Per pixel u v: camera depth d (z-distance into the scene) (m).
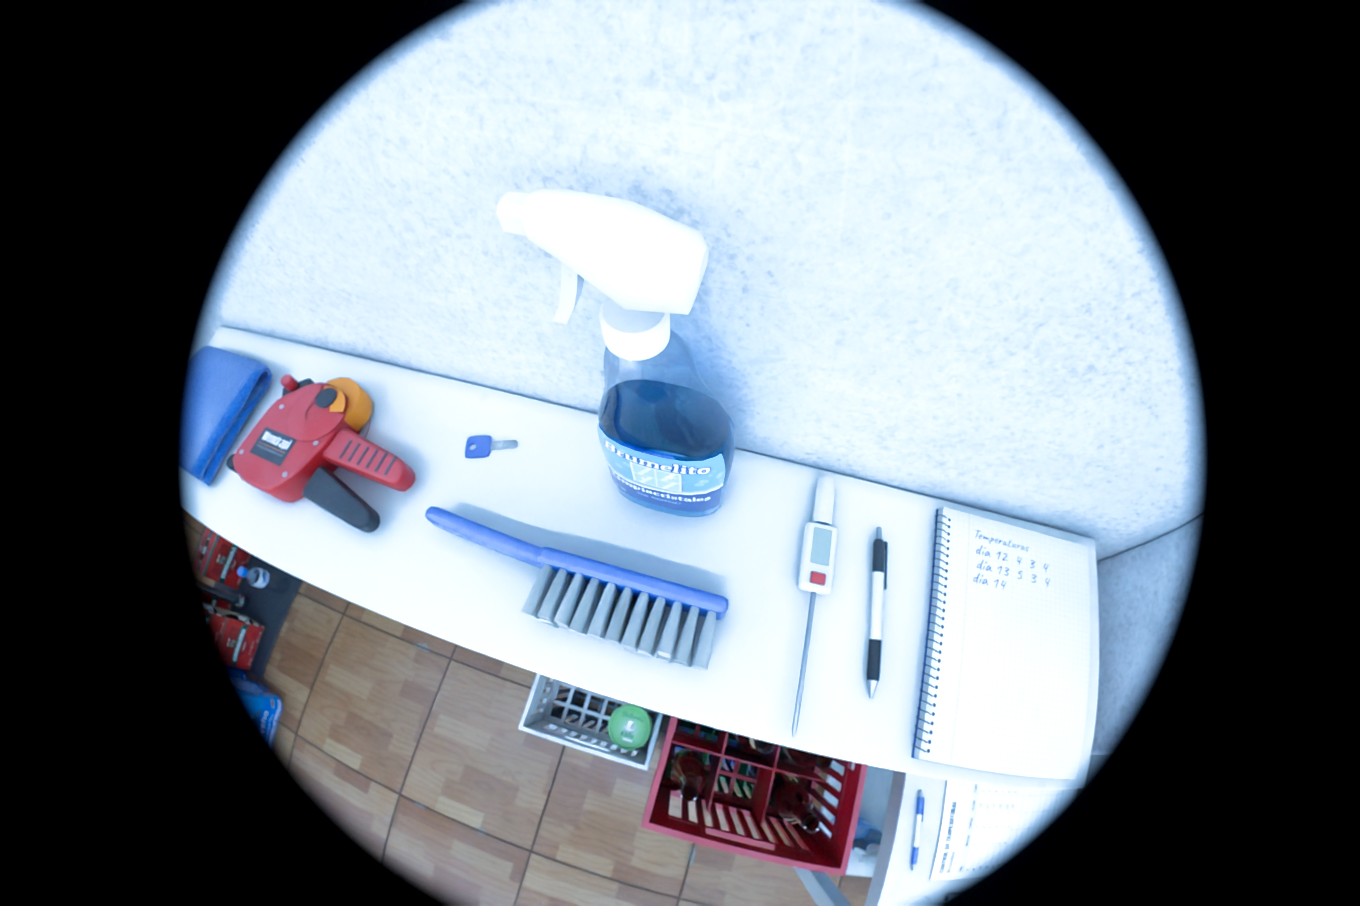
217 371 0.423
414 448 0.422
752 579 0.375
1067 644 0.340
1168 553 0.338
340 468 0.410
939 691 0.326
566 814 1.192
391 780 1.199
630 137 0.193
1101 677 0.380
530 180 0.226
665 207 0.223
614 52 0.160
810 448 0.398
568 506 0.400
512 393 0.458
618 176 0.213
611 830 1.178
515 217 0.173
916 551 0.388
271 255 0.337
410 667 1.355
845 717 0.328
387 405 0.443
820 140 0.174
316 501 0.366
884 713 0.330
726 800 0.792
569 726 1.068
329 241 0.306
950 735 0.312
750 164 0.192
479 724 1.292
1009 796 0.686
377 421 0.434
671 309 0.194
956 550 0.377
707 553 0.384
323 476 0.375
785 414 0.361
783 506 0.404
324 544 0.376
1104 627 0.399
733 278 0.253
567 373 0.394
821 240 0.217
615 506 0.401
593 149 0.203
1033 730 0.311
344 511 0.361
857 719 0.328
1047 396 0.261
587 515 0.396
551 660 0.343
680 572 0.376
